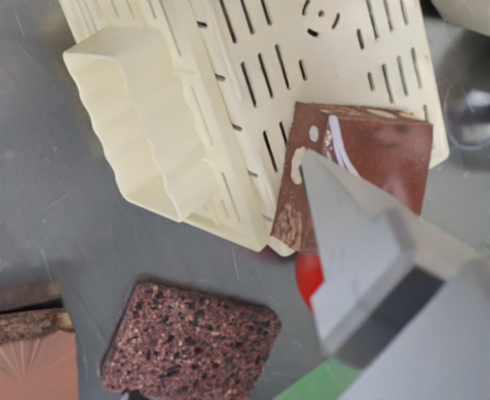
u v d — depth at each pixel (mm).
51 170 318
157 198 290
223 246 358
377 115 243
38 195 319
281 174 255
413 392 69
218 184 275
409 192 246
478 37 377
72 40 305
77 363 321
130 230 339
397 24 255
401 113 256
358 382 78
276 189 256
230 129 249
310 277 331
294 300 383
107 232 335
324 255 107
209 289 363
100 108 287
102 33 277
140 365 351
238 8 232
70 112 313
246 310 364
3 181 312
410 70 262
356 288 85
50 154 316
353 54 252
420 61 262
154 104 252
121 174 298
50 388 320
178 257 352
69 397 325
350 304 85
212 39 233
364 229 99
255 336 370
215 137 259
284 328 387
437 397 65
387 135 235
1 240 319
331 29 246
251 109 244
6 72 300
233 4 232
